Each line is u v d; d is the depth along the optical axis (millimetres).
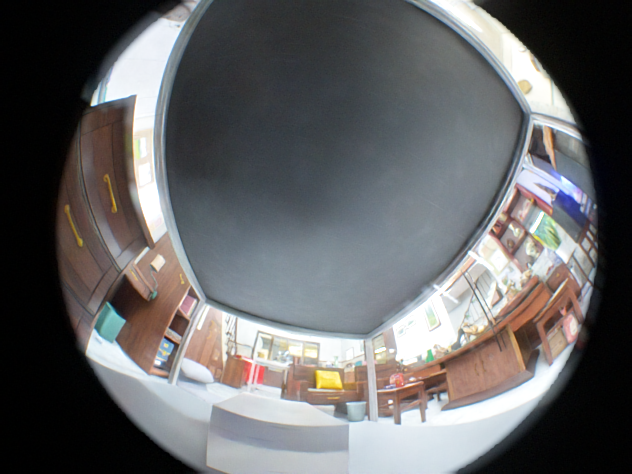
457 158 255
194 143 247
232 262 473
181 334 910
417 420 432
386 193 324
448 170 276
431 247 410
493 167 243
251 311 693
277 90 204
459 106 181
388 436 168
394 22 83
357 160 287
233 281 540
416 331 2633
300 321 713
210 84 168
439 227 368
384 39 122
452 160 261
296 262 454
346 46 144
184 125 214
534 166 614
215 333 1669
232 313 687
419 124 229
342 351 5533
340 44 142
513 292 498
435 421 298
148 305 661
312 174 306
